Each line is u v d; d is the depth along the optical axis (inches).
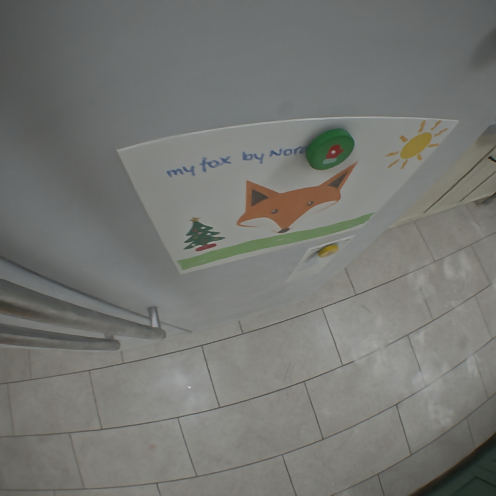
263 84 4.24
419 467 32.43
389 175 9.07
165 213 7.23
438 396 37.87
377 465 33.43
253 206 8.43
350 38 3.57
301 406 38.65
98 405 37.61
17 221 5.12
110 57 2.90
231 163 6.13
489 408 35.60
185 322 26.94
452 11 3.02
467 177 32.79
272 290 23.96
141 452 34.66
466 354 40.82
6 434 32.91
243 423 37.52
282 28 3.23
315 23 3.22
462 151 8.75
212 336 43.59
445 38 3.62
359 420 37.20
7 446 31.91
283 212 9.49
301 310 45.52
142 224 7.39
